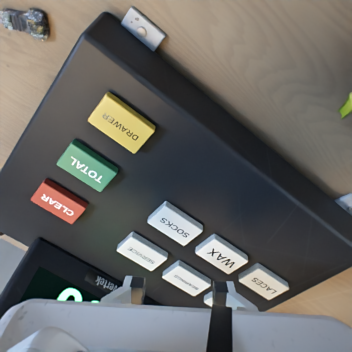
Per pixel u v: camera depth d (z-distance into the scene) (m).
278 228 0.289
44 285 0.310
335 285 0.412
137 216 0.299
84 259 0.341
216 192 0.273
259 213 0.281
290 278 0.324
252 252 0.309
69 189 0.289
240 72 0.246
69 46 0.267
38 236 0.331
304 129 0.266
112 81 0.228
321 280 0.321
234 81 0.252
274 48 0.227
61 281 0.321
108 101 0.229
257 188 0.267
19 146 0.269
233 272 0.328
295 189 0.276
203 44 0.238
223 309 0.200
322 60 0.225
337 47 0.216
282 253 0.305
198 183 0.270
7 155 0.394
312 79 0.236
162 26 0.236
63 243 0.331
